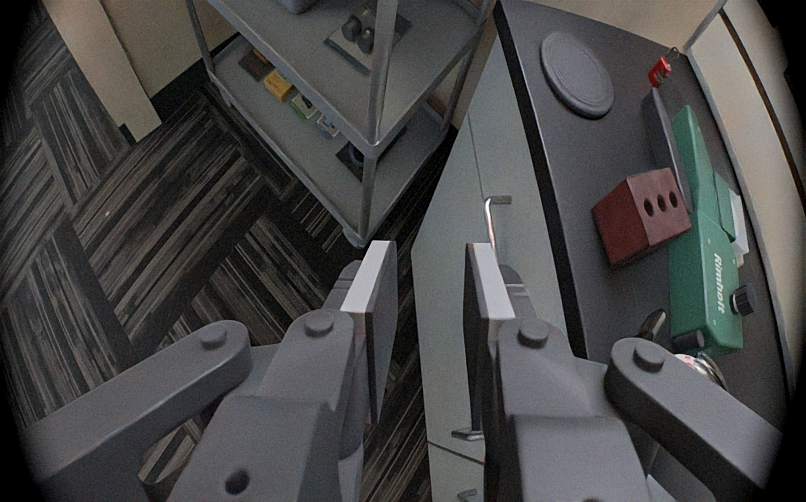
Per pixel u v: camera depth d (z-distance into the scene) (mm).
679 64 429
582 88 337
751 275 322
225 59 1036
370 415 68
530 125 329
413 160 1025
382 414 929
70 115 1031
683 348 246
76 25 642
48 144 976
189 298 930
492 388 54
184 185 1034
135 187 1000
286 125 992
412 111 640
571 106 330
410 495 871
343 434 56
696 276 252
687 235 275
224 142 1107
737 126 363
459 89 923
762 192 330
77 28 650
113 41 763
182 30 957
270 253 1017
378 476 874
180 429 815
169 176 1034
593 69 353
